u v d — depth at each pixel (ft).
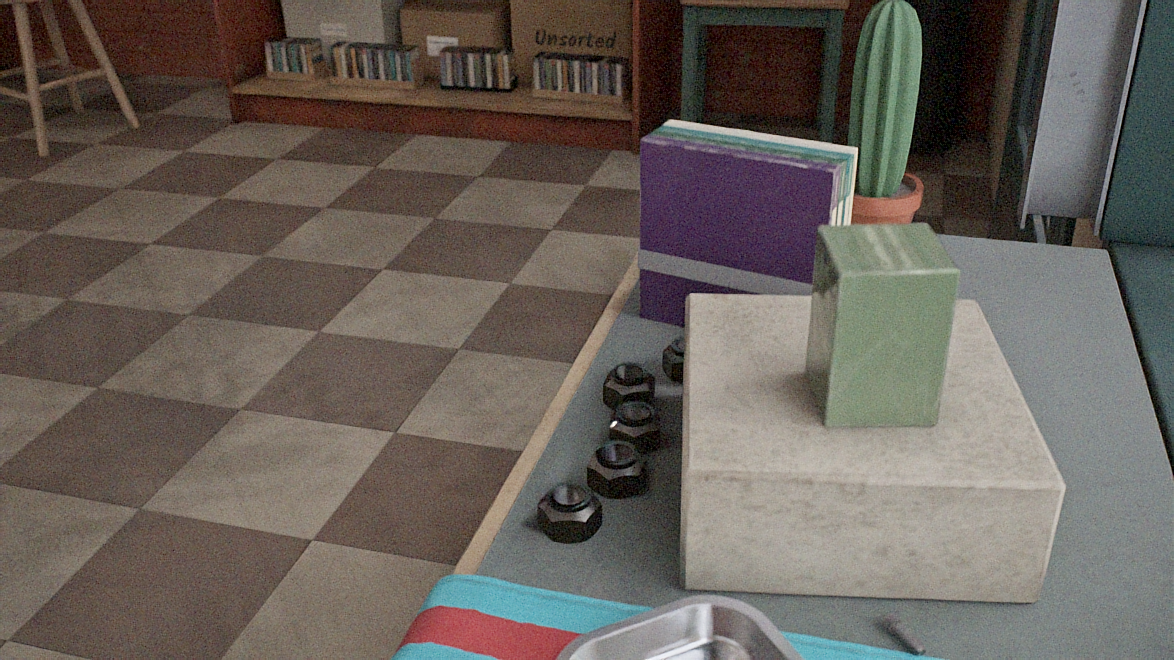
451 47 10.909
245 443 6.313
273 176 10.038
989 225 8.554
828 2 9.125
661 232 3.496
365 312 7.693
